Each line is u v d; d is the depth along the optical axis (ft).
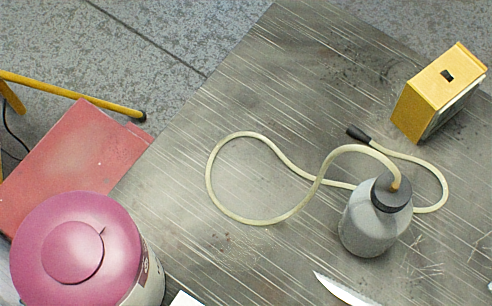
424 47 6.227
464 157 2.597
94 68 6.172
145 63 6.186
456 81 2.355
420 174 2.570
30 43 6.298
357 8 6.415
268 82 2.743
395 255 2.441
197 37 6.296
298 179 2.567
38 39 6.315
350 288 2.393
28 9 6.464
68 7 6.464
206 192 2.550
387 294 2.382
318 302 2.374
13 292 2.777
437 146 2.618
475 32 6.294
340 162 2.594
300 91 2.724
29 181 4.013
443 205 2.517
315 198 2.535
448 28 6.314
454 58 2.395
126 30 6.340
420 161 2.592
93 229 1.837
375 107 2.691
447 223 2.488
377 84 2.734
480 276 2.403
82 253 1.807
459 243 2.456
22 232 1.856
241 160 2.602
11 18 6.423
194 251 2.456
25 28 6.371
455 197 2.530
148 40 6.290
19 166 4.054
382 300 2.374
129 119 5.949
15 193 3.982
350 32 2.839
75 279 1.778
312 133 2.646
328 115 2.678
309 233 2.479
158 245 2.466
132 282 1.807
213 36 6.298
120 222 1.866
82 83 6.108
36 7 6.472
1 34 6.348
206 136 2.646
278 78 2.750
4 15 6.440
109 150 4.091
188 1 6.470
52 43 6.294
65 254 1.806
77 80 6.122
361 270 2.419
